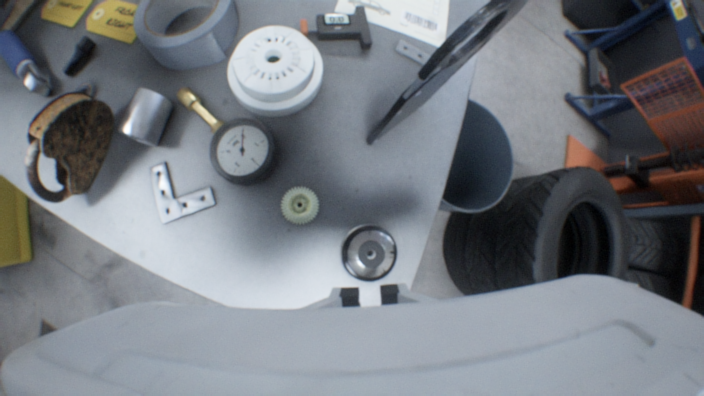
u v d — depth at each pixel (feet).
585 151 4.972
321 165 0.855
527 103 4.789
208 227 0.757
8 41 0.496
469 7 1.089
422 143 0.941
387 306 0.284
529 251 2.204
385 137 0.913
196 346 0.195
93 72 0.695
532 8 5.349
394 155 0.912
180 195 0.746
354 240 0.808
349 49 0.922
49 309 2.507
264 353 0.193
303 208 0.800
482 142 2.842
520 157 4.571
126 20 0.734
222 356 0.184
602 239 2.924
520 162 4.558
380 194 0.887
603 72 5.149
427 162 0.937
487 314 0.232
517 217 2.468
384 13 0.971
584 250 2.926
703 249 1.840
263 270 0.781
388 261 0.822
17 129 0.586
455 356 0.175
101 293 2.817
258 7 0.864
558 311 0.208
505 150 2.547
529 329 0.191
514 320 0.211
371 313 0.266
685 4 2.495
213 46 0.724
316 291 0.809
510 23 5.024
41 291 2.501
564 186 2.260
